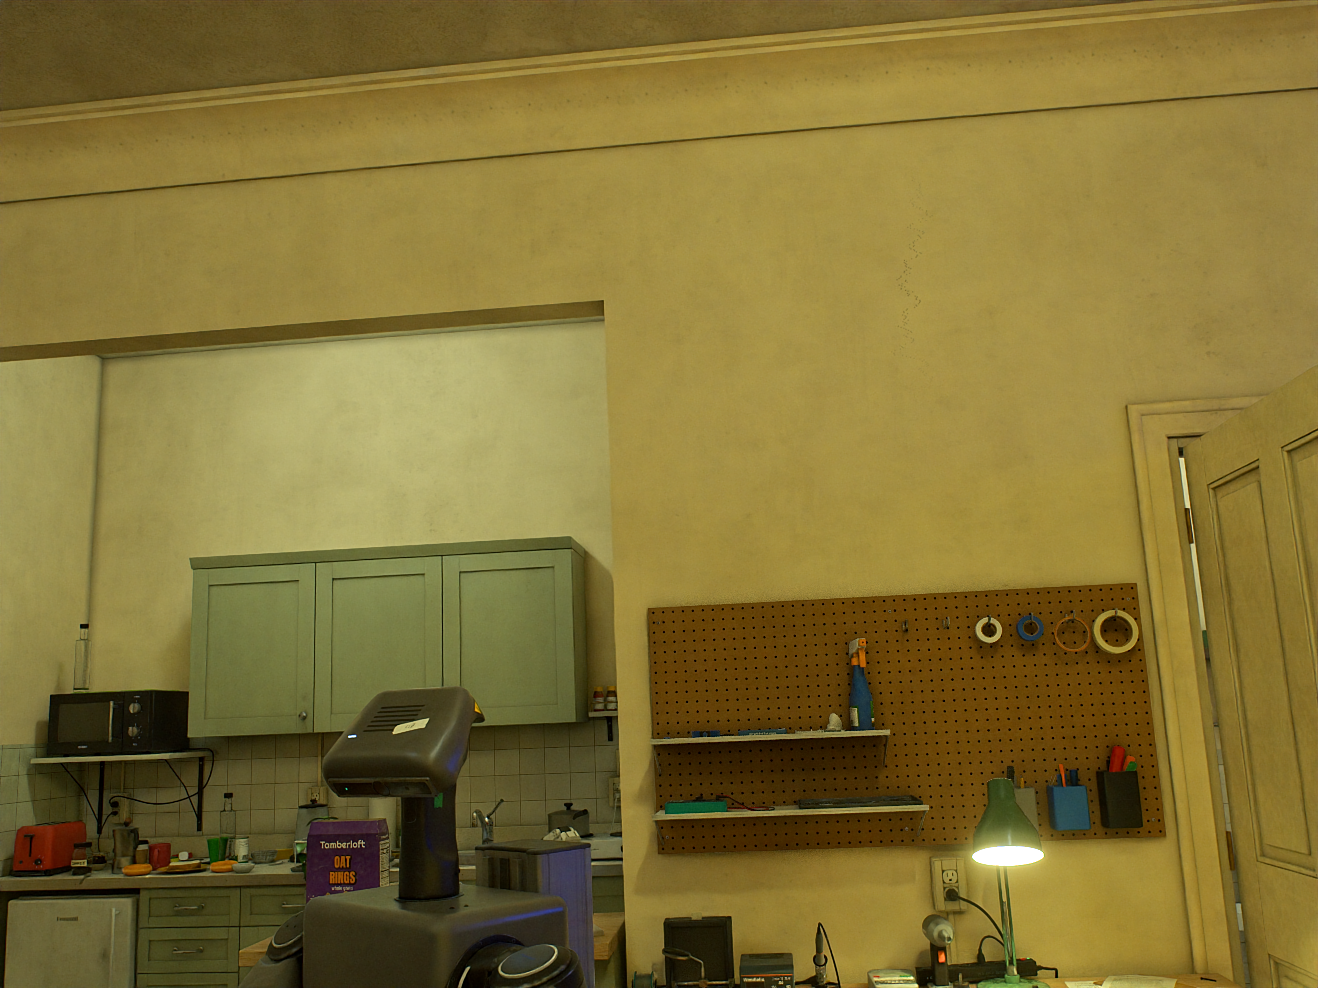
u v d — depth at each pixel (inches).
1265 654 95.81
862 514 113.10
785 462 114.84
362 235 124.11
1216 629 105.06
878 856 107.01
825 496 113.80
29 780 179.28
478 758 186.87
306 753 189.84
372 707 52.88
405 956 46.79
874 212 118.80
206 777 190.76
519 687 176.10
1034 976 103.73
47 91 121.02
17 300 126.88
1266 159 115.71
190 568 197.93
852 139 120.54
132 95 122.60
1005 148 118.68
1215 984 97.17
